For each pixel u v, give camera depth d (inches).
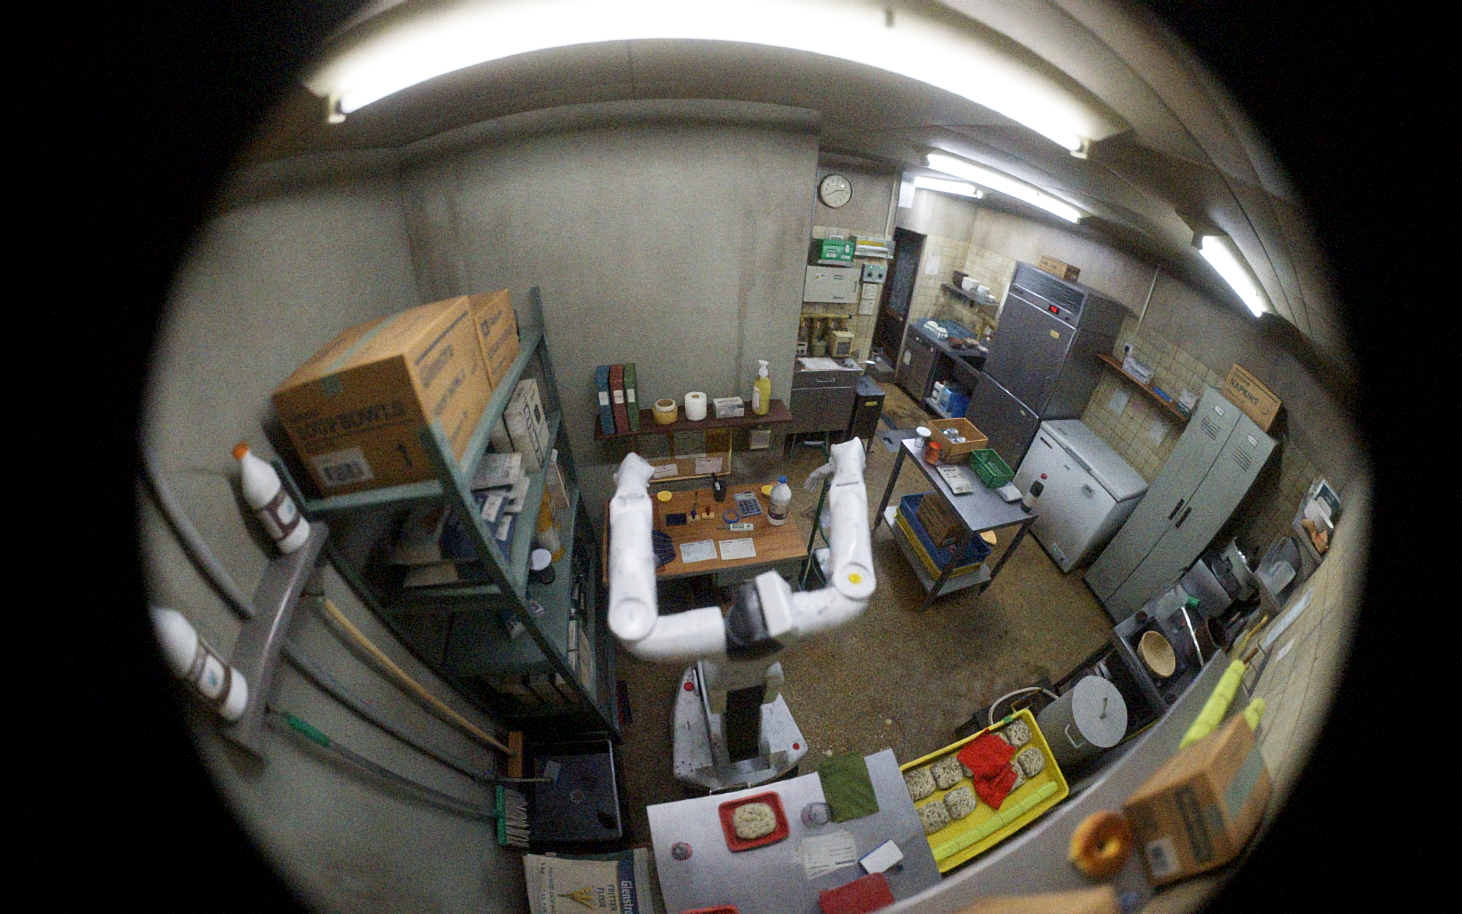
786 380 66.91
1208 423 57.32
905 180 108.54
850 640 88.30
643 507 35.72
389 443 22.05
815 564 89.88
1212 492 57.75
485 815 38.05
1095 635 86.89
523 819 43.66
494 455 42.07
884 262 114.27
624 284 50.58
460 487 24.67
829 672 82.17
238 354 13.01
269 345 16.54
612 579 30.81
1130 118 11.67
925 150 53.21
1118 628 54.51
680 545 66.17
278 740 12.15
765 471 79.09
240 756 7.52
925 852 32.49
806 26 12.47
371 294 30.89
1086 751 43.75
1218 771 7.03
